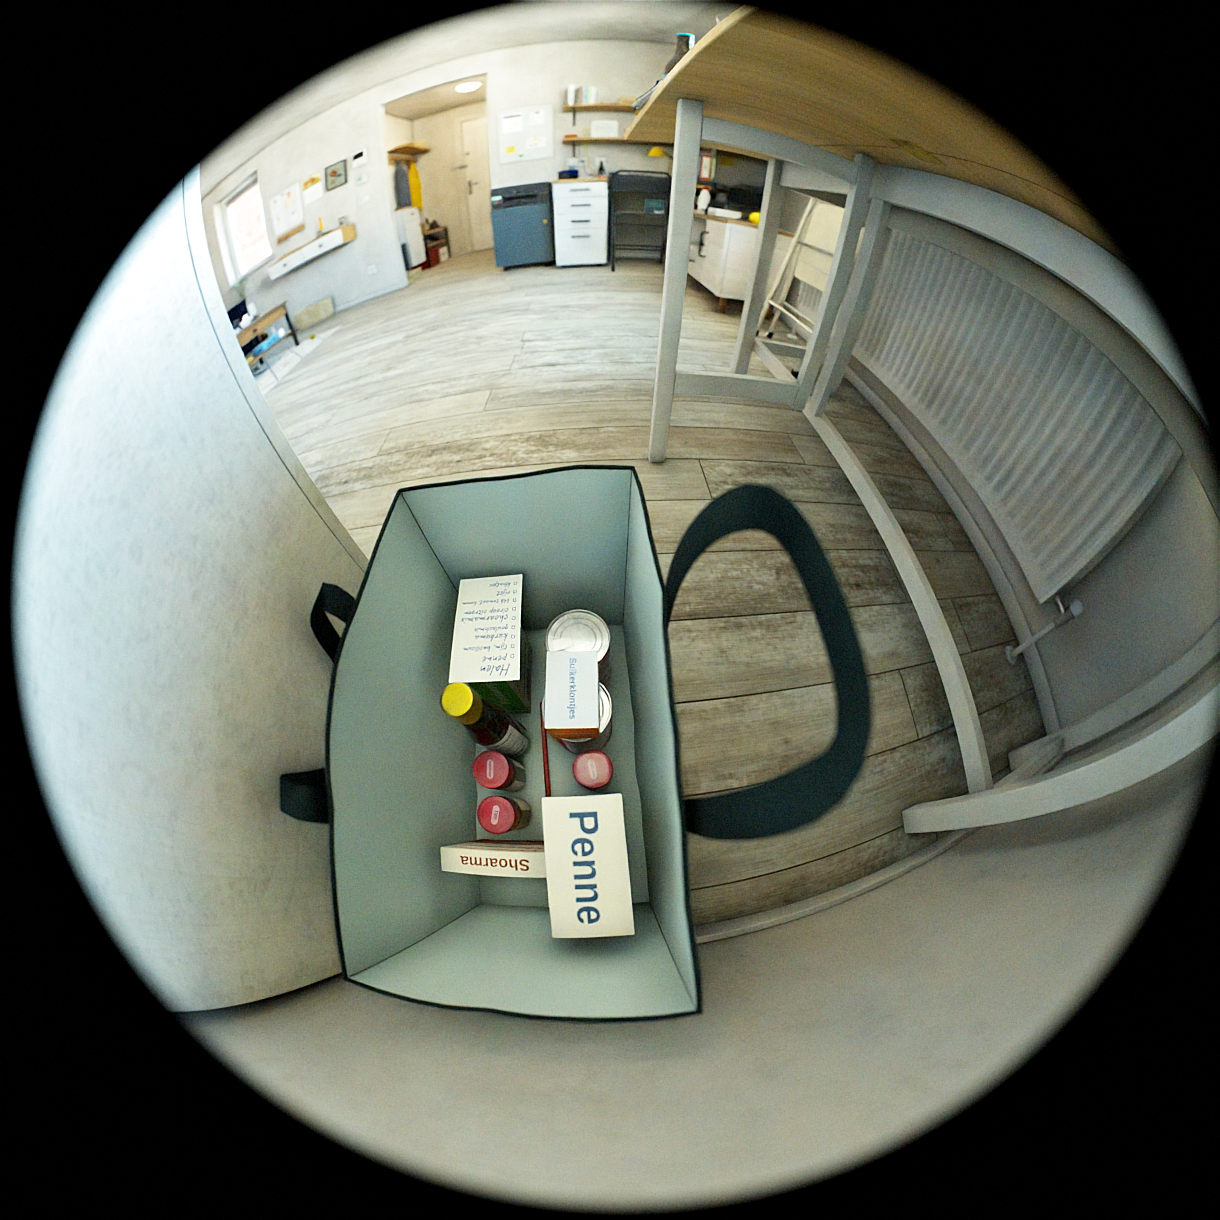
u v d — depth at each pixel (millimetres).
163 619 96
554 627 450
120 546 61
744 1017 147
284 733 197
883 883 333
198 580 127
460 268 2412
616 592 495
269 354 1782
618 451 789
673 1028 148
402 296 1940
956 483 750
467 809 410
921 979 107
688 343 1154
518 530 377
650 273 1898
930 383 654
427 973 152
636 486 314
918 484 817
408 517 325
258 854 130
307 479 239
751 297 753
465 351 1125
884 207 249
